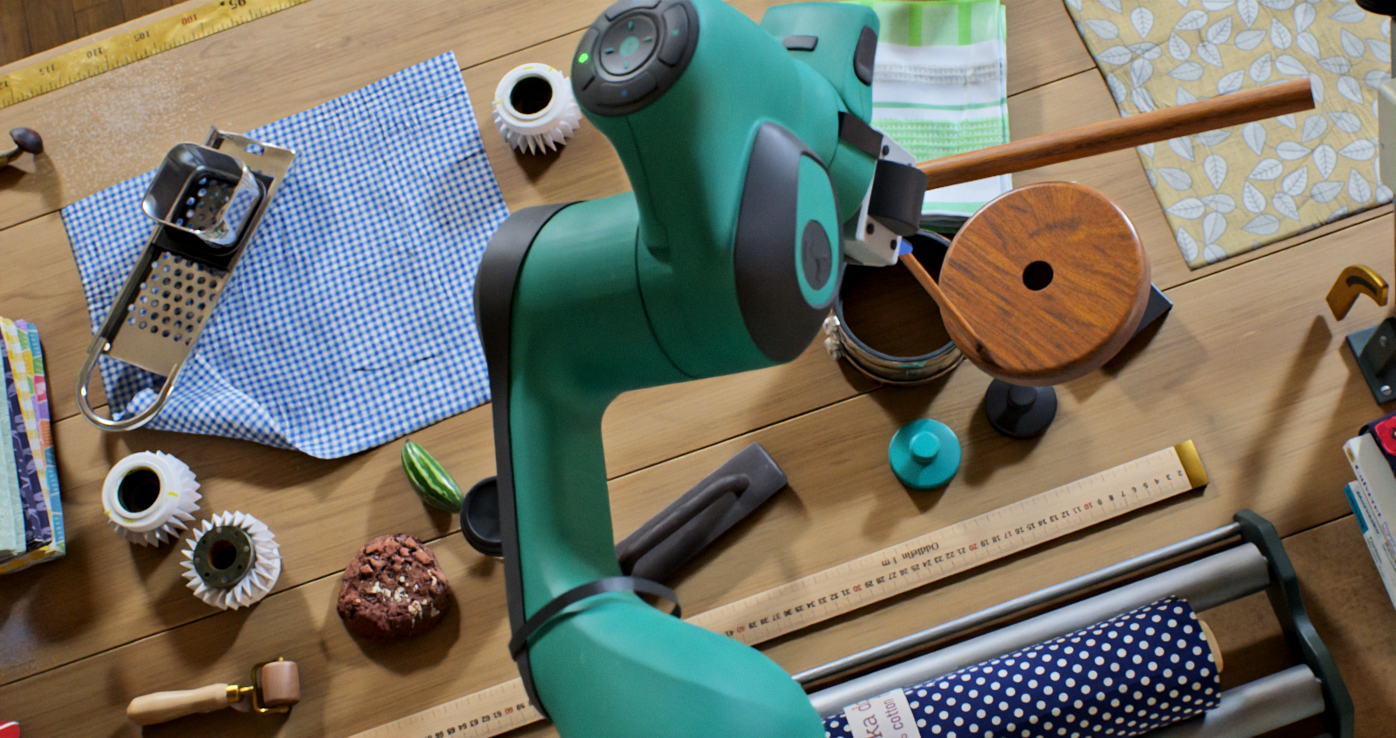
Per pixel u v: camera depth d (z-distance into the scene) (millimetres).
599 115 758
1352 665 1296
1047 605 1340
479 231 1514
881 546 1373
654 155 752
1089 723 1195
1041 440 1388
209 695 1370
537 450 788
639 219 767
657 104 743
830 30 884
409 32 1597
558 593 751
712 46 749
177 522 1416
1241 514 1326
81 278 1546
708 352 770
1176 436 1376
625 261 771
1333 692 1234
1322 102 1463
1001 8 1518
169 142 1586
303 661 1395
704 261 750
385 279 1508
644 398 1441
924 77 1500
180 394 1483
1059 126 1485
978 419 1400
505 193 1525
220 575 1375
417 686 1377
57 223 1570
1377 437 1127
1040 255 1173
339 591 1403
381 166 1549
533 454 788
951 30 1513
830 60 873
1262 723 1240
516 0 1596
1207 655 1192
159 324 1499
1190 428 1377
